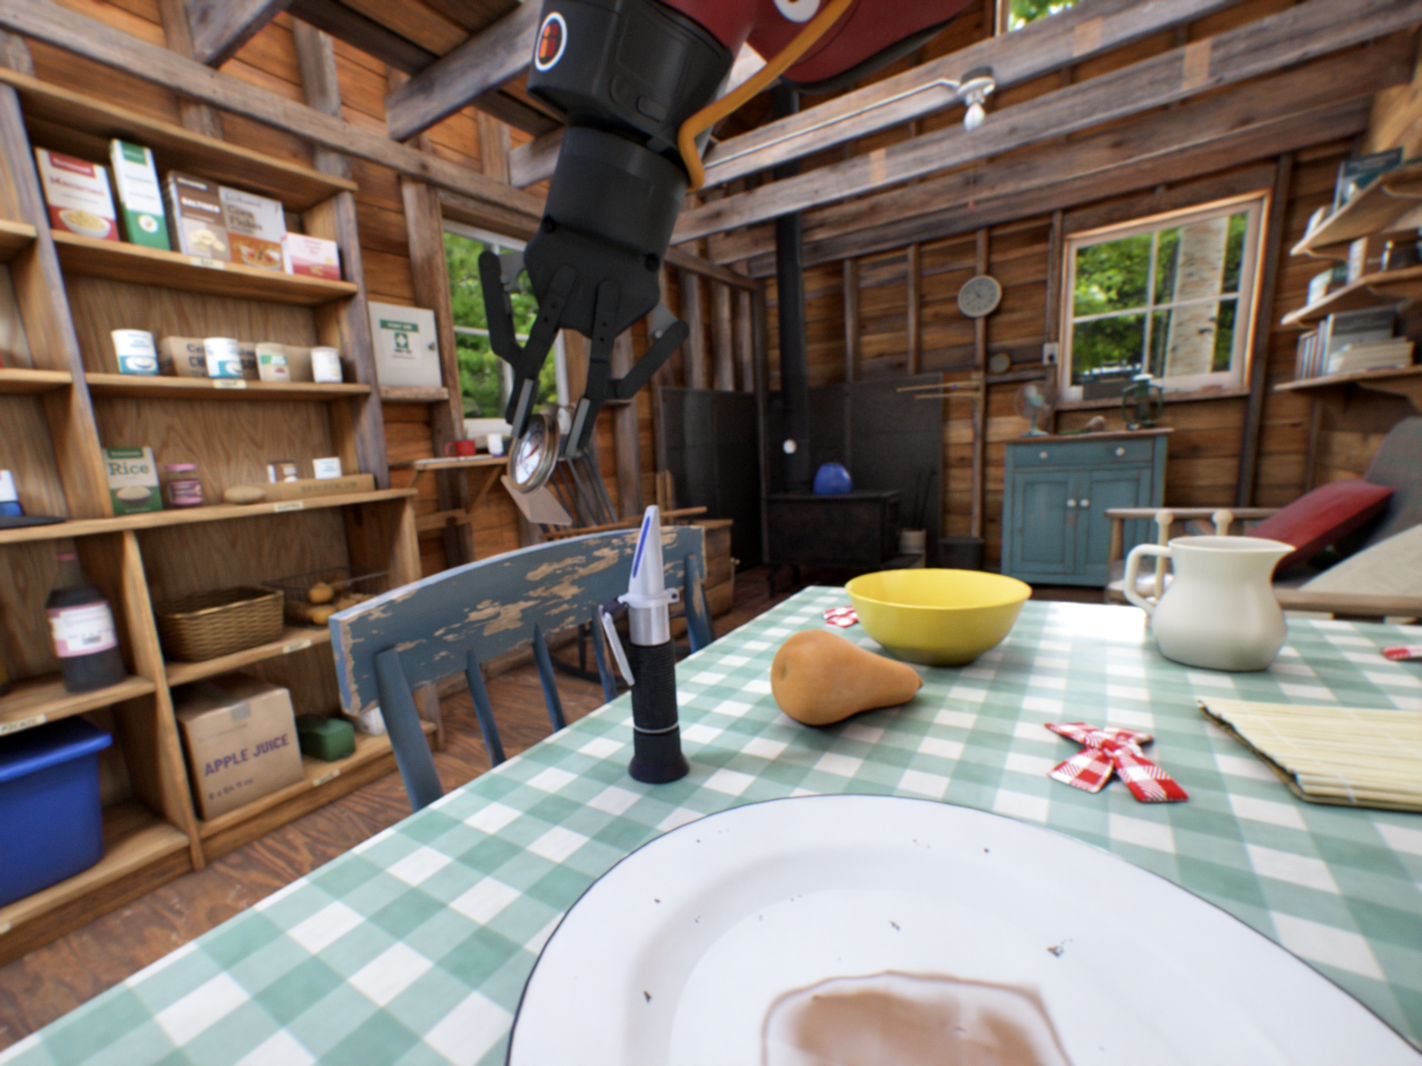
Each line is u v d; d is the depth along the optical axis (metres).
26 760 1.350
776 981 0.237
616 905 0.262
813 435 4.642
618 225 0.345
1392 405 2.437
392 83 2.474
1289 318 2.916
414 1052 0.224
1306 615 1.385
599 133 0.333
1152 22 2.004
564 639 3.246
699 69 0.325
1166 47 3.369
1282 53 2.270
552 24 0.307
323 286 1.885
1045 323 3.864
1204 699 0.425
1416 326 2.306
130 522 1.428
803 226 3.884
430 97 2.171
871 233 4.153
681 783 0.392
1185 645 0.506
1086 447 3.408
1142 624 0.621
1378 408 2.553
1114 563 2.444
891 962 0.242
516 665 2.984
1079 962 0.236
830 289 4.553
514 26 1.920
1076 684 0.492
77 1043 0.239
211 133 1.882
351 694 0.416
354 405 2.091
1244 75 2.339
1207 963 0.217
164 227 1.621
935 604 0.633
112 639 1.483
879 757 0.405
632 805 0.372
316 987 0.255
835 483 3.679
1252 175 3.169
